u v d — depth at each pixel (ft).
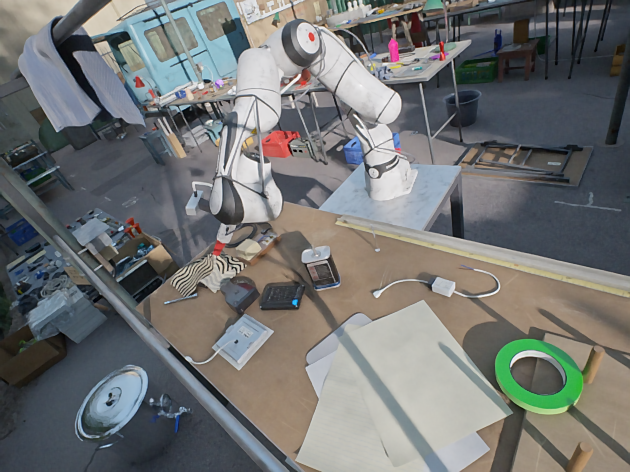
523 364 1.920
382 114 3.154
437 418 1.840
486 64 11.733
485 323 2.189
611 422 1.552
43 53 1.467
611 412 1.582
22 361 6.650
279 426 2.089
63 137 31.037
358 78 3.096
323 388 2.180
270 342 2.625
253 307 2.987
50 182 17.225
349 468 1.787
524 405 1.698
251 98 2.449
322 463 1.843
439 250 2.818
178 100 14.074
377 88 3.124
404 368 2.111
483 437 1.709
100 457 5.035
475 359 2.031
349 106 3.495
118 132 25.857
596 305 2.043
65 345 7.442
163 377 5.885
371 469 1.753
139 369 4.852
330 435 1.950
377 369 2.163
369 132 3.479
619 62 8.884
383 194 3.922
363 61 8.437
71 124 1.743
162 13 18.165
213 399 0.969
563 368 1.748
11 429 6.031
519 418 1.722
